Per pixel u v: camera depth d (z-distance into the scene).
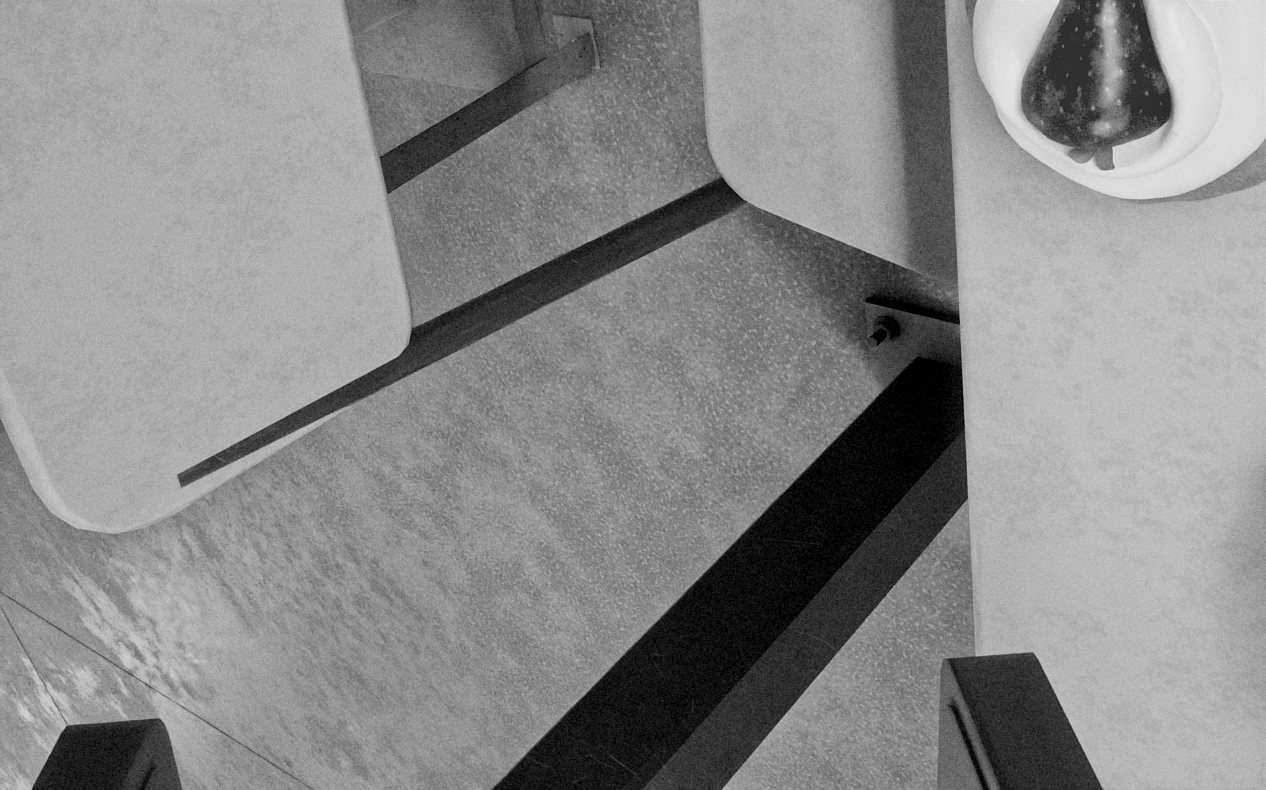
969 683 0.064
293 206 0.652
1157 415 0.375
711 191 0.843
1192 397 0.365
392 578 2.509
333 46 0.630
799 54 0.749
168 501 0.674
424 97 1.721
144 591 3.414
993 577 0.447
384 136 1.814
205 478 0.683
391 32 1.531
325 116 0.643
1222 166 0.261
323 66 0.631
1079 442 0.396
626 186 1.582
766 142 0.799
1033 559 0.432
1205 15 0.245
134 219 0.601
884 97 0.725
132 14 0.564
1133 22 0.249
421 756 2.876
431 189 1.813
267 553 2.806
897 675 1.754
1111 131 0.253
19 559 3.949
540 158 1.648
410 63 1.539
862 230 0.783
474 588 2.334
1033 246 0.370
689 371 1.687
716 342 1.629
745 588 1.196
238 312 0.656
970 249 0.383
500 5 1.403
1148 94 0.251
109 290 0.607
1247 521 0.375
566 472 1.973
